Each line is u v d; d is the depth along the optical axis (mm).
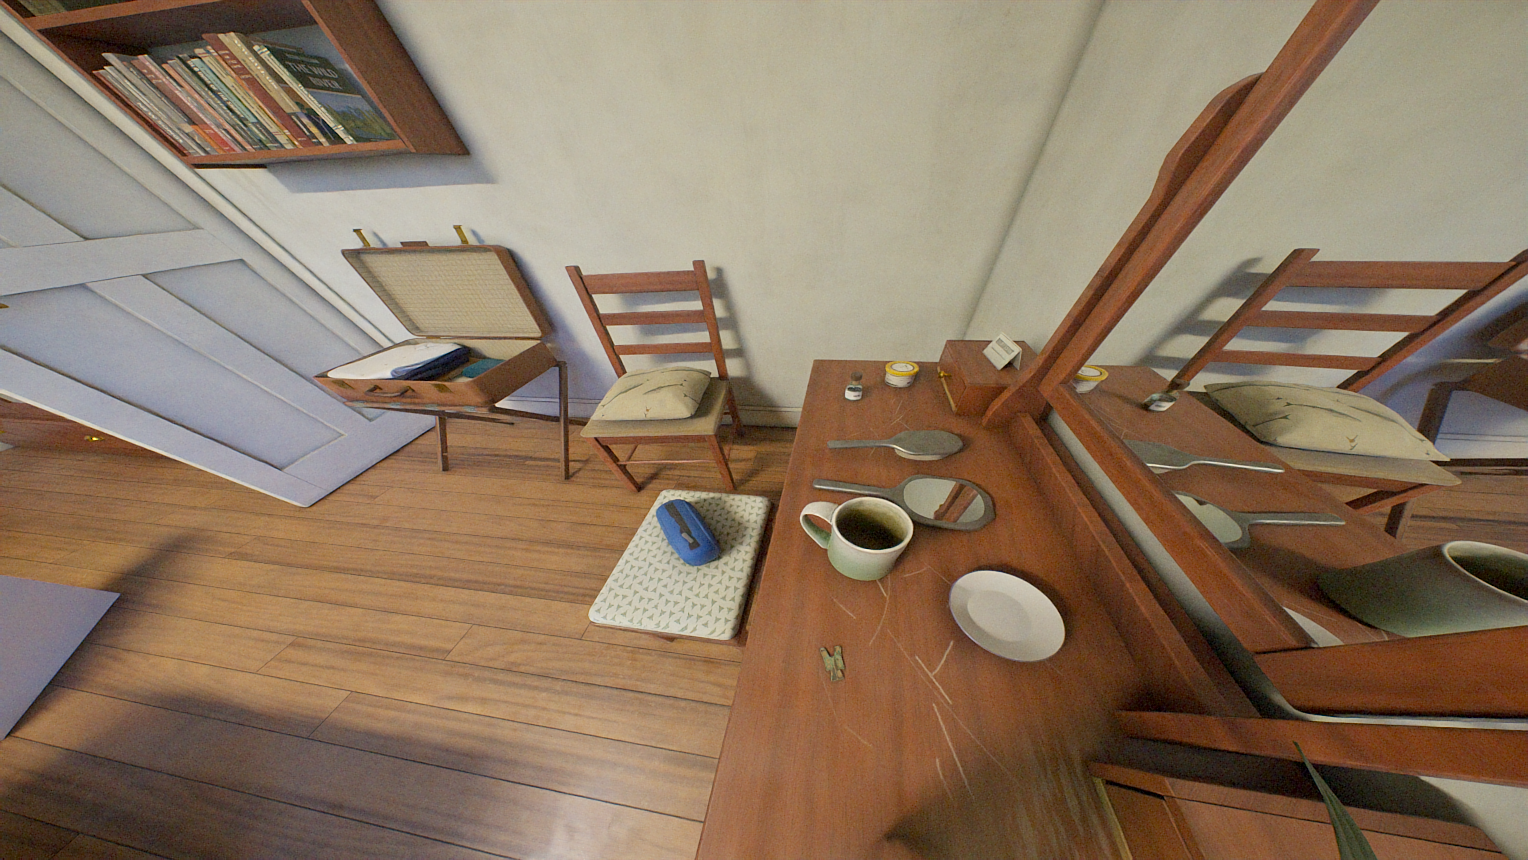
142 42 847
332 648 1004
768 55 758
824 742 311
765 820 275
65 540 1375
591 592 1106
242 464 1285
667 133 888
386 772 785
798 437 665
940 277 1091
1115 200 574
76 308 998
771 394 1611
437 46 811
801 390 1566
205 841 713
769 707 333
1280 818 212
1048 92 750
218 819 737
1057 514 485
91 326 1020
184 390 1173
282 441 1390
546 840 694
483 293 1295
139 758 824
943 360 810
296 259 1333
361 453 1613
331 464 1517
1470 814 222
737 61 771
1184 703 298
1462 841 202
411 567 1208
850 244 1046
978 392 643
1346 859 103
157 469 1716
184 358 1169
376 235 1215
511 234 1152
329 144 881
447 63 833
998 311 978
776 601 414
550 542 1266
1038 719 317
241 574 1216
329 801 752
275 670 964
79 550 1332
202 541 1341
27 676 941
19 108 915
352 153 909
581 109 871
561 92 849
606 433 1123
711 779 753
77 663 1002
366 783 772
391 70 800
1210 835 208
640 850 678
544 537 1285
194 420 1194
